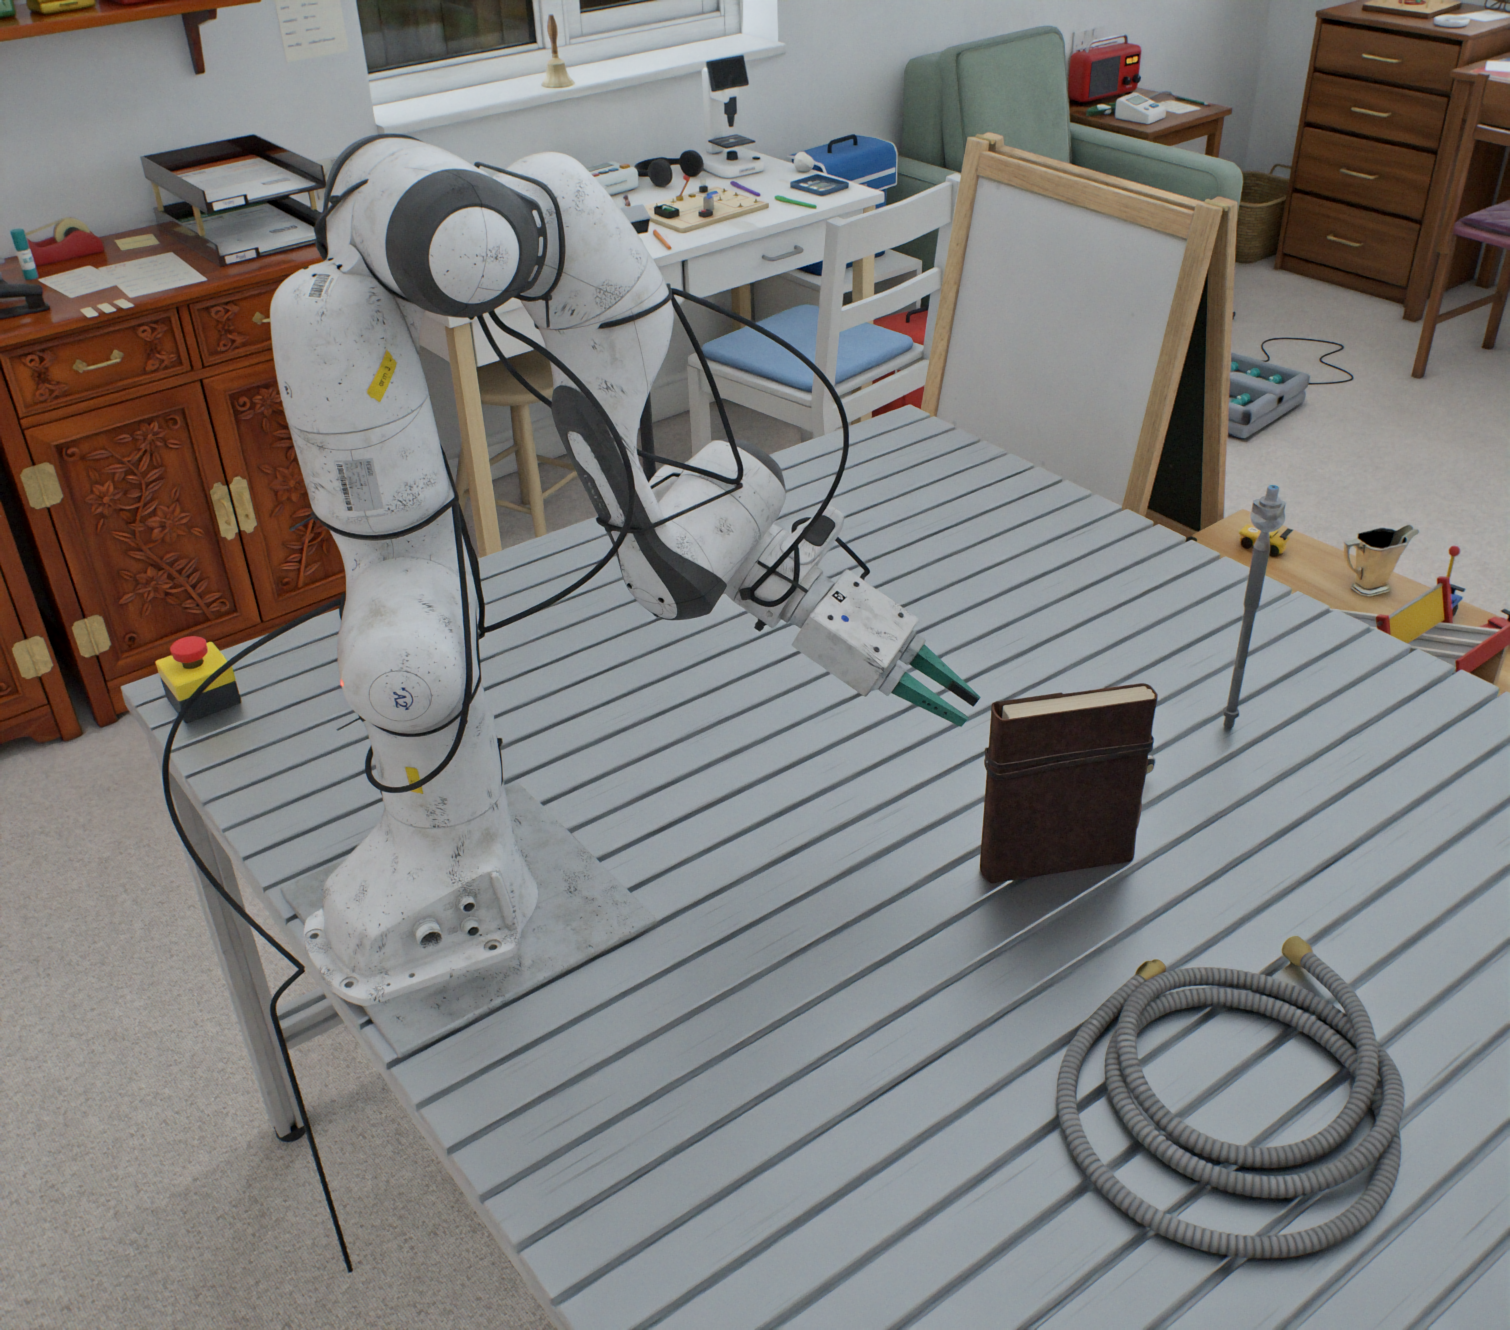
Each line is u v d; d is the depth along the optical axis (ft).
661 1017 4.433
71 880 9.015
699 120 13.094
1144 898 4.802
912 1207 3.874
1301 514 12.387
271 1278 6.763
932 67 13.776
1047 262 8.339
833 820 5.158
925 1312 3.673
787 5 13.170
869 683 4.741
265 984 6.839
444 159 3.546
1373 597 7.838
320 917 4.734
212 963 8.411
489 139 11.897
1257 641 6.010
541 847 5.030
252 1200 7.109
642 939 4.704
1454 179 13.488
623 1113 4.167
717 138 12.620
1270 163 18.261
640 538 4.279
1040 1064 4.253
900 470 7.347
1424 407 14.031
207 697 5.720
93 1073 7.774
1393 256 15.983
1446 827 5.051
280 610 10.794
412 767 4.267
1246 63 17.687
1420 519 12.270
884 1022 4.430
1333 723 5.547
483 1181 3.972
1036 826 4.773
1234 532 8.440
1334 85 15.778
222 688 5.742
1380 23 15.122
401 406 3.722
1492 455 13.186
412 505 3.854
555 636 6.166
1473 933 4.638
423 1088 4.235
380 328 3.627
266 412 10.079
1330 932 4.712
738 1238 3.811
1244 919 4.748
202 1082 7.707
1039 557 6.602
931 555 6.639
